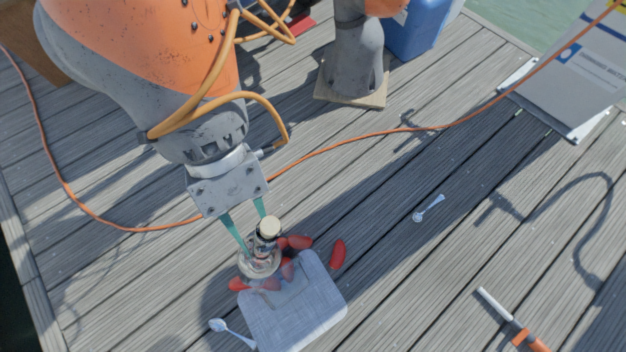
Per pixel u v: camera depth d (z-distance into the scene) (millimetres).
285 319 725
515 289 760
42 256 798
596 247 809
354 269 782
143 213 855
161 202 871
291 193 884
